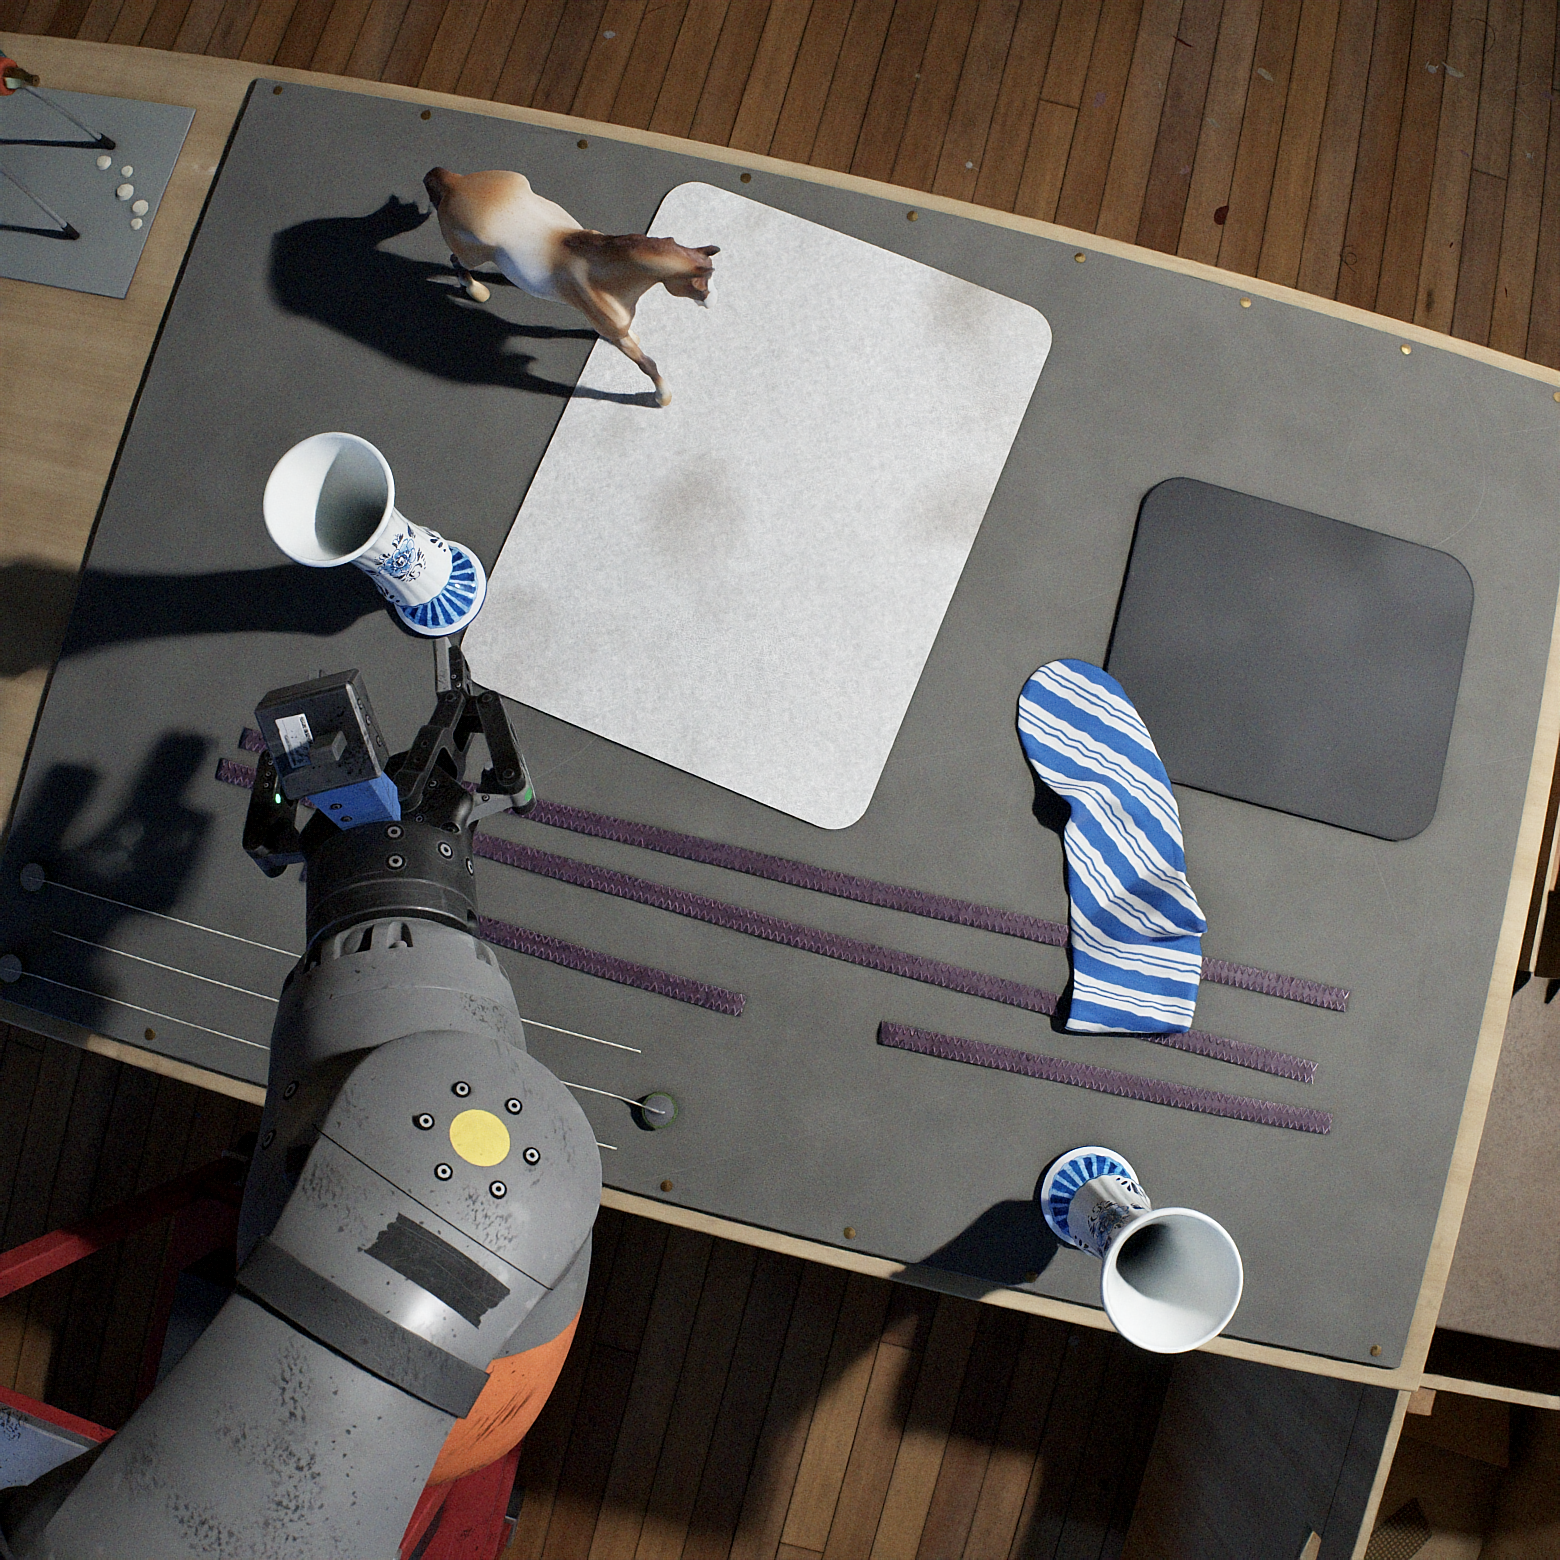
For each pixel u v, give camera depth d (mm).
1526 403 823
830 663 805
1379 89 1787
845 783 798
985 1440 1606
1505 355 833
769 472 817
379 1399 362
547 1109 447
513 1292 401
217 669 809
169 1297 1414
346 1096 419
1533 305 1753
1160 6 1800
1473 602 807
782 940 790
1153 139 1778
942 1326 1621
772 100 1786
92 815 801
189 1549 327
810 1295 1626
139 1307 1625
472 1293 390
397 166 843
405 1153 405
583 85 1790
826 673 805
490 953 538
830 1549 1592
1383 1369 769
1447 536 814
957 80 1788
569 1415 1611
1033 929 789
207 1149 1646
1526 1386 1031
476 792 596
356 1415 357
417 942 510
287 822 600
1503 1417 1469
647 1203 782
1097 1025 773
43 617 820
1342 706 801
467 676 645
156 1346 1408
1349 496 817
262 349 830
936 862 795
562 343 829
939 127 1780
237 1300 370
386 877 537
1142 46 1793
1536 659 806
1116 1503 1596
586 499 816
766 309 828
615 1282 1628
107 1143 1647
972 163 1775
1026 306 828
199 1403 349
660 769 802
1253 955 789
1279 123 1781
